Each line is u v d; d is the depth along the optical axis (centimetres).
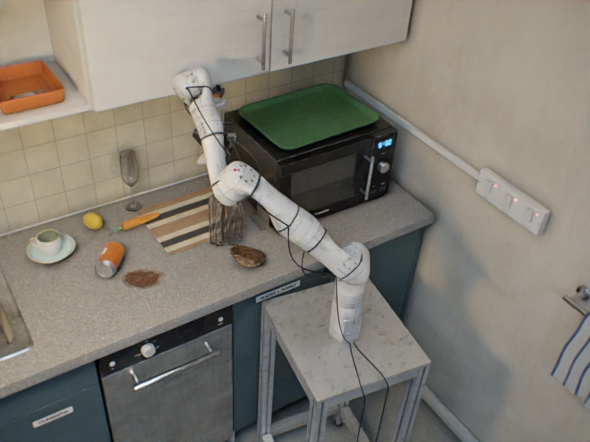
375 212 241.5
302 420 261.0
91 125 215.8
